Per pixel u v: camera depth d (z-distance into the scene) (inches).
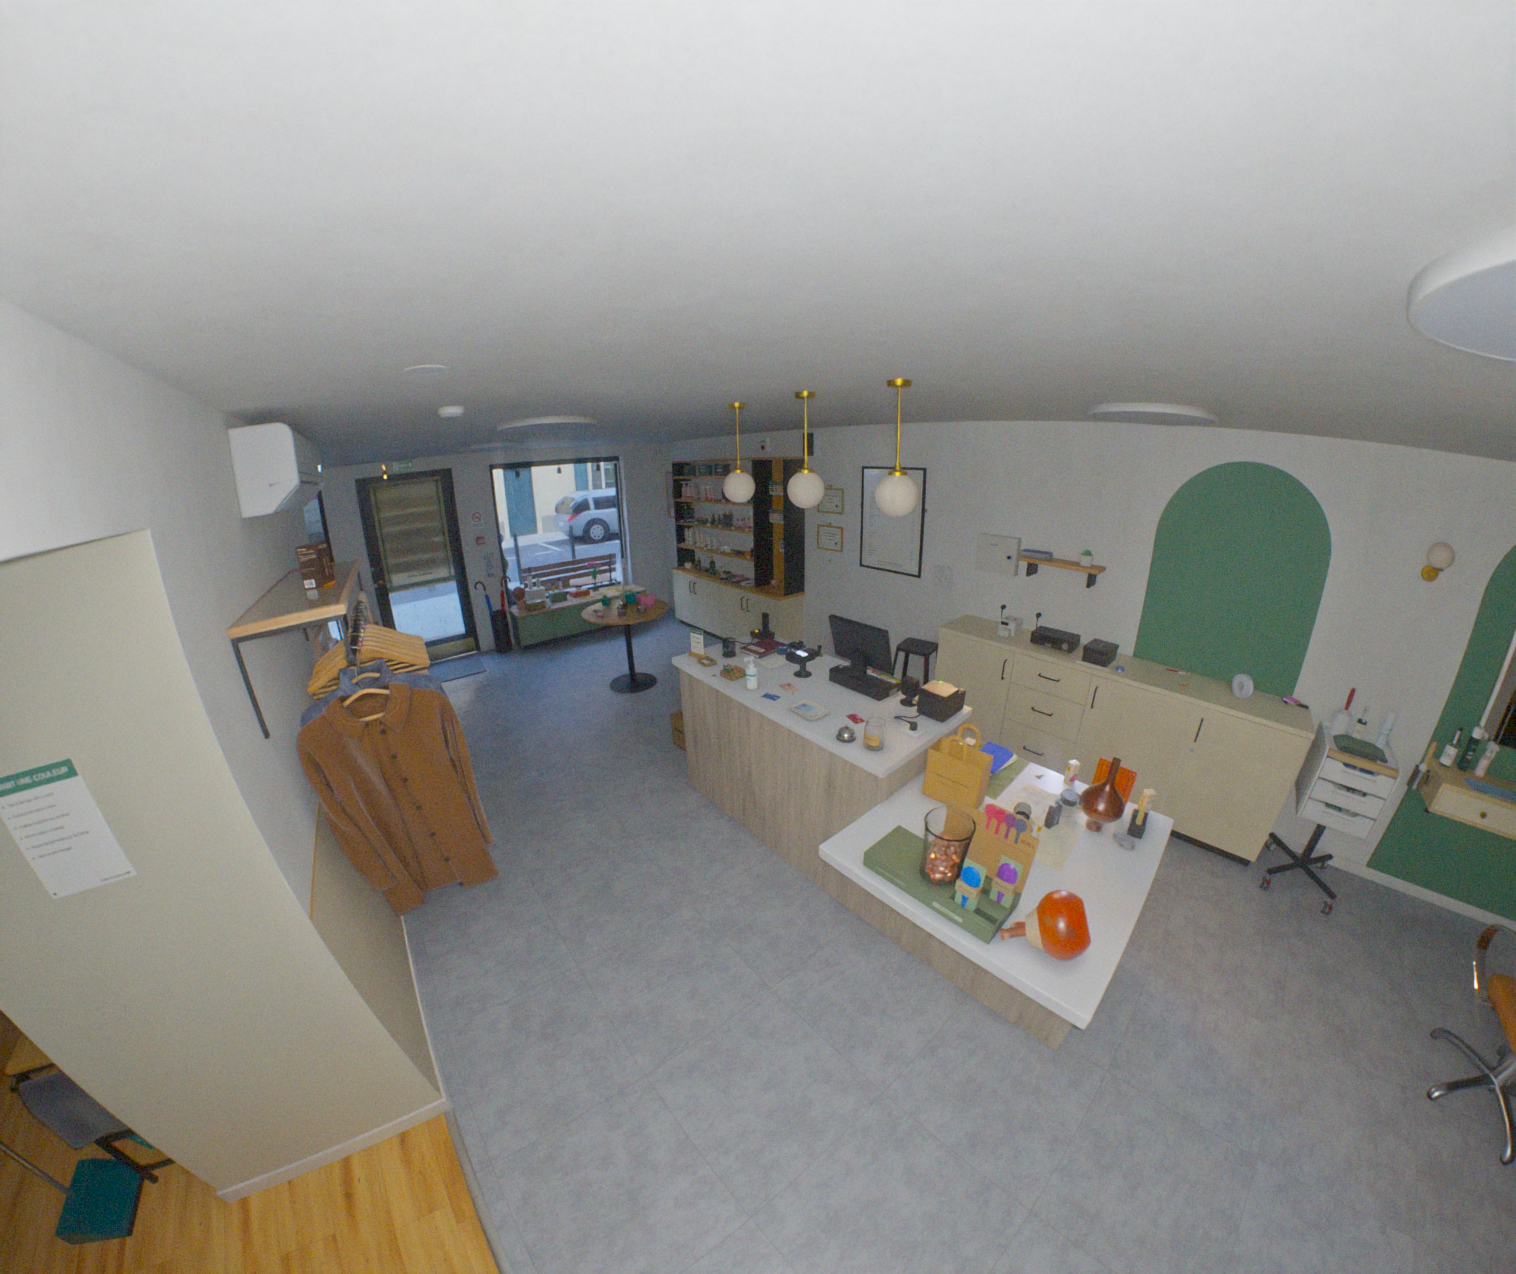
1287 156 9.45
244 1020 31.30
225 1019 30.01
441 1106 47.07
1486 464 43.85
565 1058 57.96
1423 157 6.53
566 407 86.42
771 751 93.59
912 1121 49.32
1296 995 51.53
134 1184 24.11
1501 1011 24.94
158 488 25.30
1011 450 120.07
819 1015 65.86
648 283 28.74
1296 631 76.70
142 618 24.20
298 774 47.85
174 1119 25.41
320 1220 30.49
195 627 29.41
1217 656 90.66
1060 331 36.22
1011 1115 47.93
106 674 22.76
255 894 32.04
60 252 8.65
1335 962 53.90
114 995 22.90
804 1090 54.69
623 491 249.65
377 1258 28.80
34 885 18.85
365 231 16.22
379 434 88.37
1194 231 16.15
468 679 188.39
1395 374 25.48
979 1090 52.01
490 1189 39.44
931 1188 40.97
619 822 110.73
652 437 197.87
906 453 145.19
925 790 73.34
